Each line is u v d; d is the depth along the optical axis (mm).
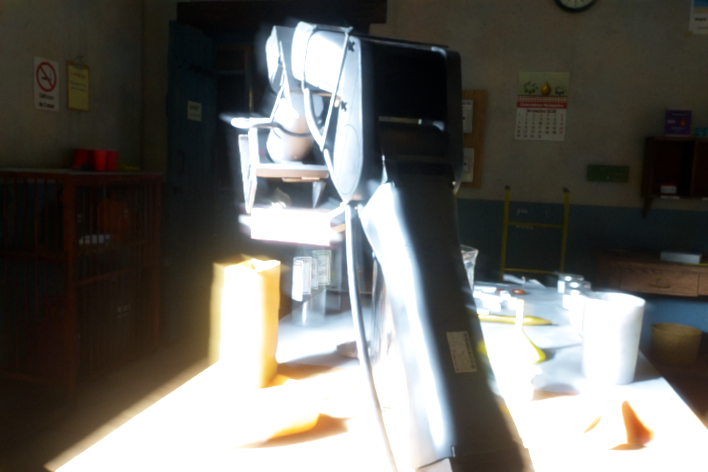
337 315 1578
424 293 422
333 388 908
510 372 1014
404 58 504
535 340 1423
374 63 465
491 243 4079
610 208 3905
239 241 7794
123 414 2996
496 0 3935
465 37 3995
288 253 7631
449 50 494
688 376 3900
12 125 3313
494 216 4059
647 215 3863
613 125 3859
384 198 452
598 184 3909
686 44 3732
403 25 4070
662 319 3901
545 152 3958
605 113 3862
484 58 3983
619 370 1132
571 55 3872
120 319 3751
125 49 4267
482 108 3993
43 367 3276
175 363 3787
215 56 4601
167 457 781
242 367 1001
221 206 7671
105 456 776
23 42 3351
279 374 1111
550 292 2030
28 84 3407
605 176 3878
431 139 482
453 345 411
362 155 458
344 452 817
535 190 3992
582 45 3854
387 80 553
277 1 4227
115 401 3152
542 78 3916
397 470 423
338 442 846
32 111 3450
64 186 3053
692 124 3765
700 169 3771
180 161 4143
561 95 3902
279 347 1276
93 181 3243
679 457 847
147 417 899
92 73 3937
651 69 3785
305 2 4187
